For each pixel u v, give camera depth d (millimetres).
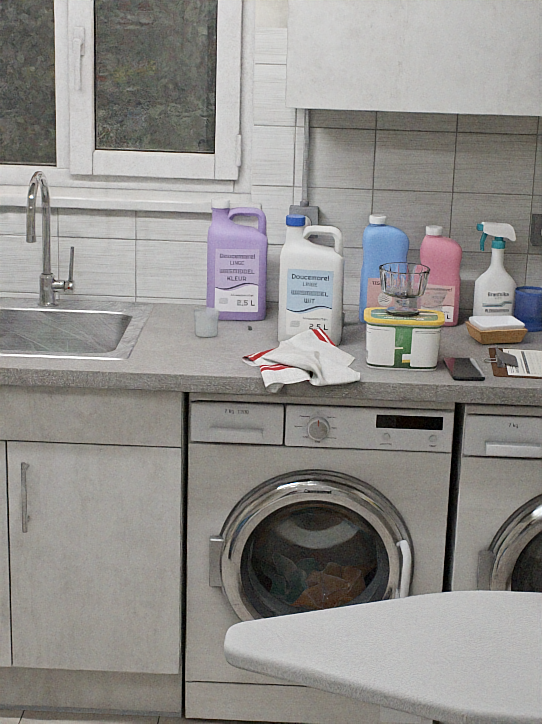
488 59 3188
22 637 3344
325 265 3291
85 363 3160
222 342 3356
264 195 3631
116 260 3694
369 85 3215
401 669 1933
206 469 3240
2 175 3768
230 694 3404
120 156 3720
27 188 3739
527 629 2057
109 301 3699
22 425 3192
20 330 3606
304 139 3565
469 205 3618
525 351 3341
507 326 3396
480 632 2044
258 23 3509
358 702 3397
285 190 3625
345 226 3646
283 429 3206
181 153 3742
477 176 3596
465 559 3257
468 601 2139
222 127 3688
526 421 3153
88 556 3278
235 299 3531
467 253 3654
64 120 3721
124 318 3582
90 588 3301
